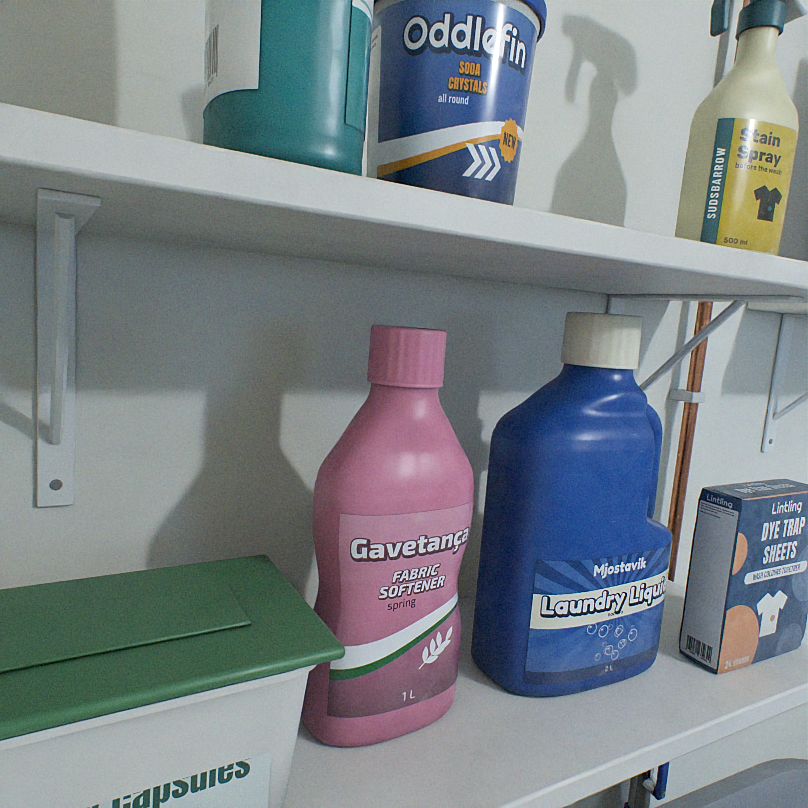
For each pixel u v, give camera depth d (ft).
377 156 1.220
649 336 2.307
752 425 2.716
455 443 1.356
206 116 0.939
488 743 1.360
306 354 1.655
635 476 1.527
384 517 1.240
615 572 1.544
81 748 0.878
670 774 2.808
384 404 1.276
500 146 1.183
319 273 1.639
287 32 0.833
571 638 1.517
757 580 1.726
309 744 1.314
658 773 2.482
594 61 1.982
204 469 1.569
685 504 2.569
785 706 1.662
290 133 0.853
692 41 2.179
